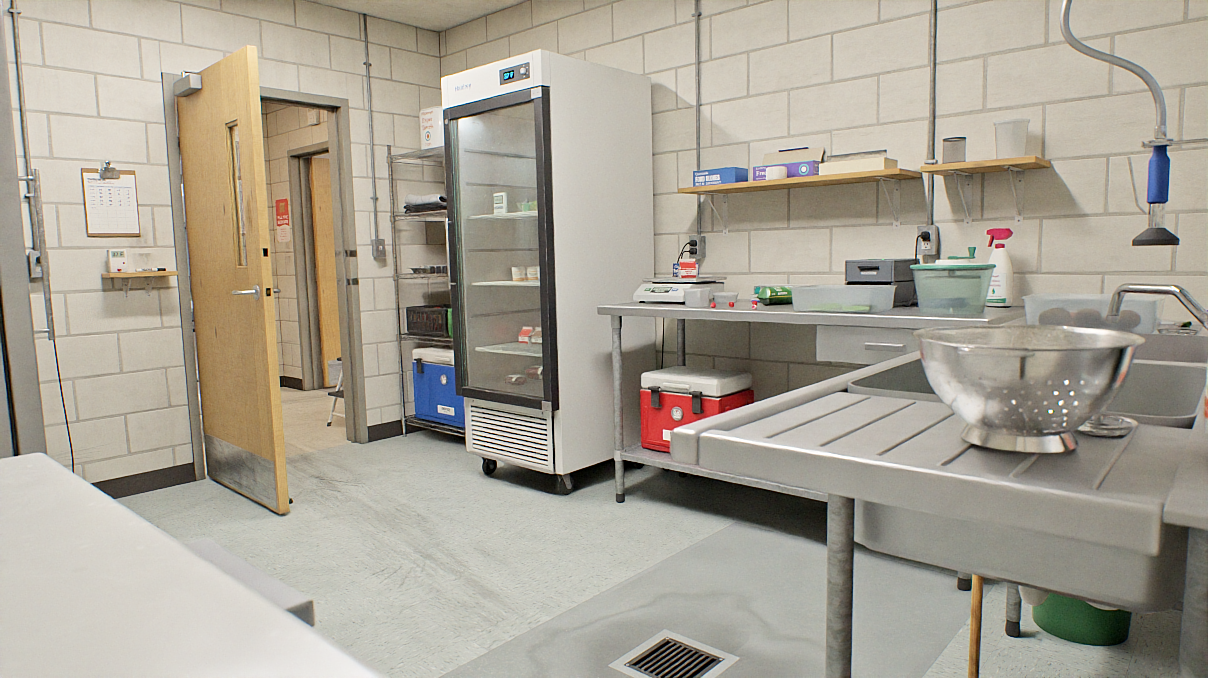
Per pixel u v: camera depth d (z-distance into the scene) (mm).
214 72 3358
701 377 3211
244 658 494
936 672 1972
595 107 3451
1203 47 2355
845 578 1173
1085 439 887
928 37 2909
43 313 3373
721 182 3358
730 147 3543
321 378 6683
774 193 3415
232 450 3644
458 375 3776
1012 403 797
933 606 2331
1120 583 988
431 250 4946
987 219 2836
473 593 2521
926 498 744
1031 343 960
